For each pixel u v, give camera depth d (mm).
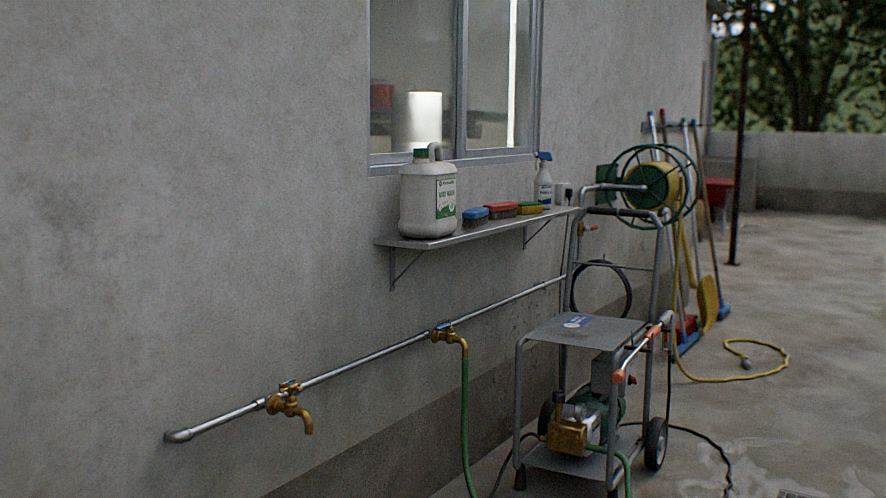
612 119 4055
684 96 5169
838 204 11287
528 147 3285
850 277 6831
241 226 1923
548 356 3627
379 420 2507
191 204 1785
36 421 1511
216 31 1799
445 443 2884
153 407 1746
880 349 4686
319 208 2164
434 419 2800
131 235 1657
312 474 2245
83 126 1539
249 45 1889
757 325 5211
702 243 8606
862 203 11125
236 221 1907
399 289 2534
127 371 1679
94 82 1550
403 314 2568
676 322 5269
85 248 1567
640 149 4054
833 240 8923
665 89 4794
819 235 9298
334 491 2340
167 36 1686
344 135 2226
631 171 3878
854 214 11197
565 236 3564
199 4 1751
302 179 2094
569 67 3525
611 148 4082
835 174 11256
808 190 11469
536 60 3260
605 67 3903
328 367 2262
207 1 1769
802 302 5878
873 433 3424
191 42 1742
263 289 2008
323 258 2198
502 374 3234
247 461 2015
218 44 1808
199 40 1760
